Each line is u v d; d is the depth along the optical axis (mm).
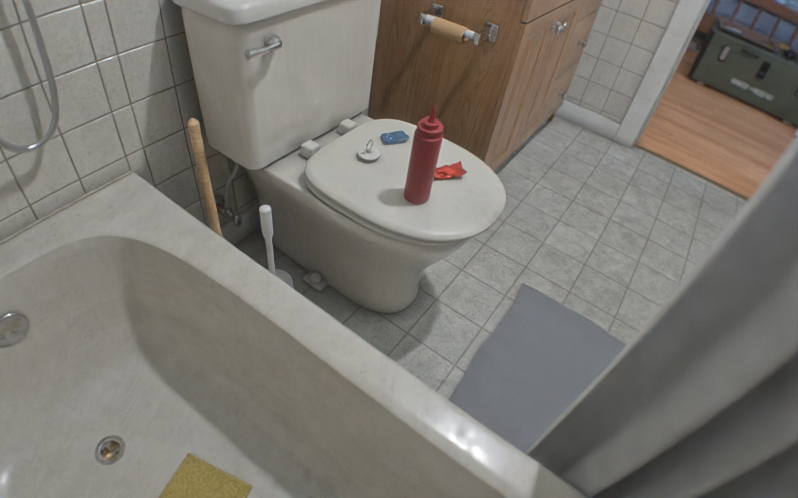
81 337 904
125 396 942
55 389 874
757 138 2349
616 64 1901
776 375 415
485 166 1055
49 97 744
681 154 2082
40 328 830
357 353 720
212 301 843
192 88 993
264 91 899
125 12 781
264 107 923
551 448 798
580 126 2140
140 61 857
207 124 1005
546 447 811
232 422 936
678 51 1710
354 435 776
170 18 861
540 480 608
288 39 877
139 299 940
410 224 887
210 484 839
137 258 870
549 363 1191
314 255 1260
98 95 821
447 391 1112
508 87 1287
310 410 833
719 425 471
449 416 662
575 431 725
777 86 2495
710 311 463
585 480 601
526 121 1683
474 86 1336
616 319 1328
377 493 820
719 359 395
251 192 1341
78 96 789
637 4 1720
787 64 2395
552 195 1724
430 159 845
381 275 1121
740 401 459
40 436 839
